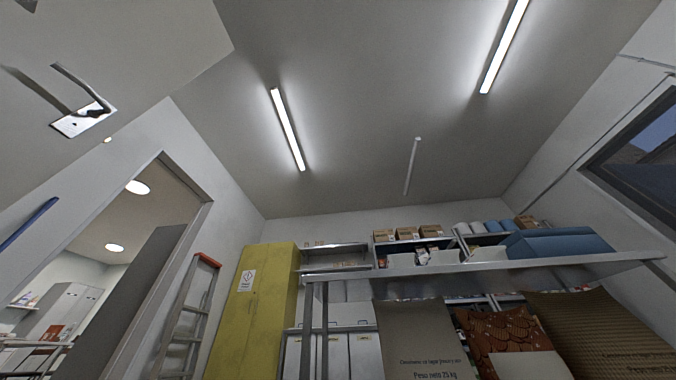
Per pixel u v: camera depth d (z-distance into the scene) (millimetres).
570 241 1043
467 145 2583
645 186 1920
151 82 678
